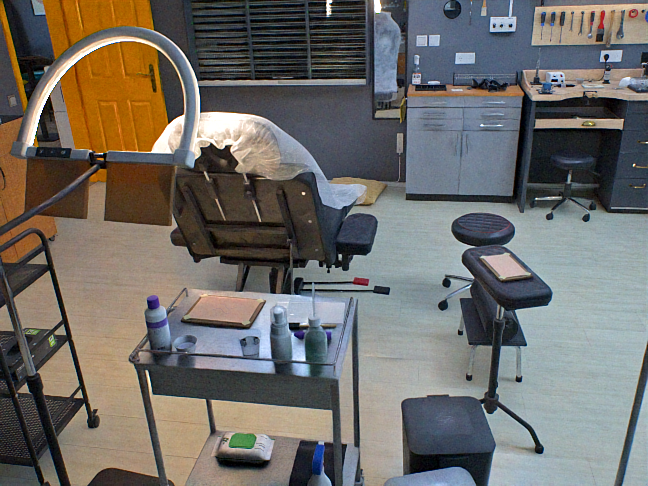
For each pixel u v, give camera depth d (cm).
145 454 239.1
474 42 463.5
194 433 249.0
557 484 217.6
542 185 479.6
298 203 238.6
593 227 426.7
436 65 475.7
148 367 153.8
